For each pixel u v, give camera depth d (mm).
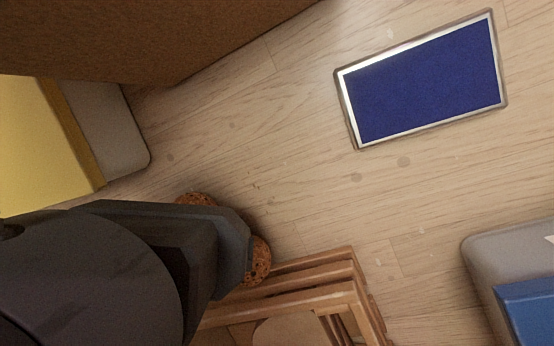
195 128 220
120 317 63
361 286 189
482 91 156
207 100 210
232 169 223
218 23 141
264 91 198
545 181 175
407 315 227
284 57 187
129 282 71
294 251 234
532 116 166
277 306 180
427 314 223
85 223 79
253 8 142
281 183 217
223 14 134
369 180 200
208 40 157
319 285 195
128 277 72
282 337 207
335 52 179
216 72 202
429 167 188
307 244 229
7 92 163
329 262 219
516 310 132
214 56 186
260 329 209
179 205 161
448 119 166
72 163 169
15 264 55
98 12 94
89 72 132
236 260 145
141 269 78
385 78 165
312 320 195
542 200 178
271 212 227
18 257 57
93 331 55
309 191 214
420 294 219
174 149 230
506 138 172
